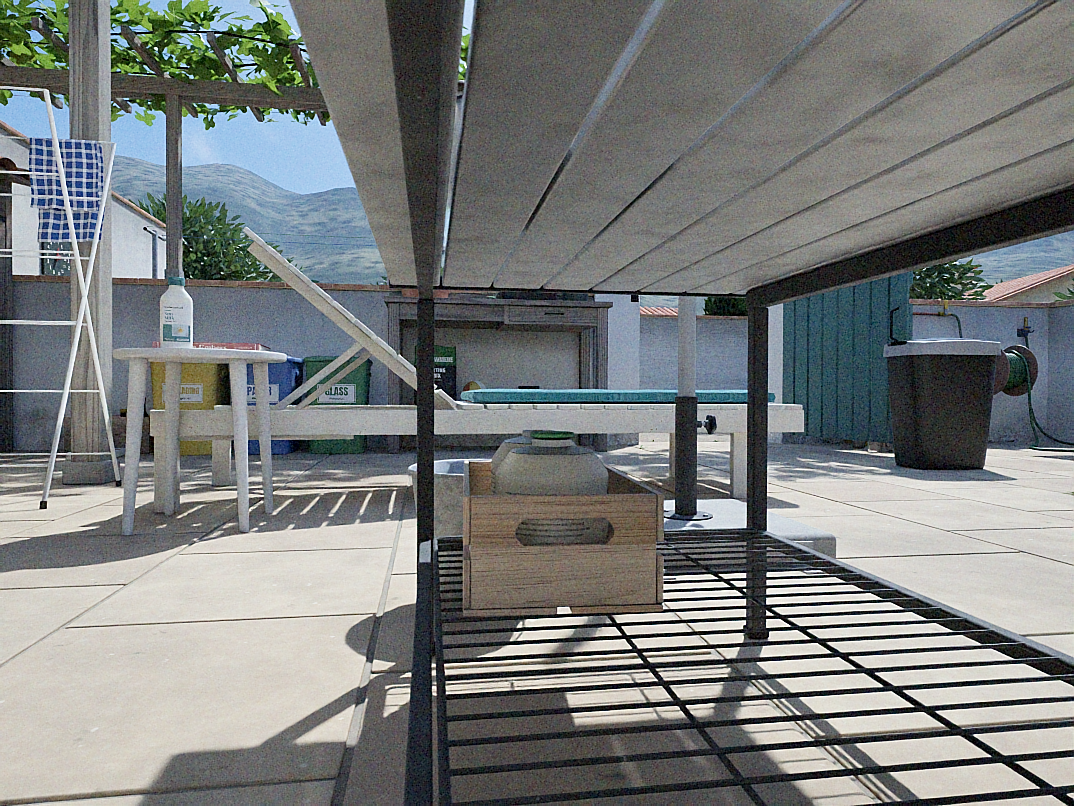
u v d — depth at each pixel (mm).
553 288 952
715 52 291
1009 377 4535
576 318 3894
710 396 2215
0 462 3235
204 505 2035
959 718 721
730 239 644
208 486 2440
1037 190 487
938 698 768
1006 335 4891
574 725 701
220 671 831
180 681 802
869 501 2169
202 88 4083
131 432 1612
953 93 330
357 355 4203
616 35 277
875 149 406
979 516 1902
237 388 1650
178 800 571
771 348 4752
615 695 771
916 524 1781
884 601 617
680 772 615
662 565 579
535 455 617
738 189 486
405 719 713
